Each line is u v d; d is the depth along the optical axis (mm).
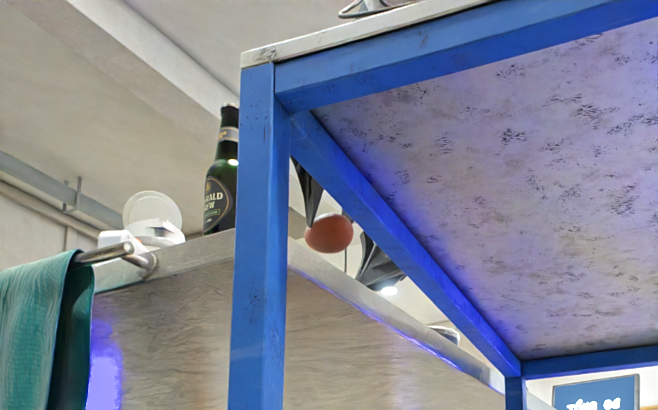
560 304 1209
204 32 3518
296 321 1150
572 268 1090
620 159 844
